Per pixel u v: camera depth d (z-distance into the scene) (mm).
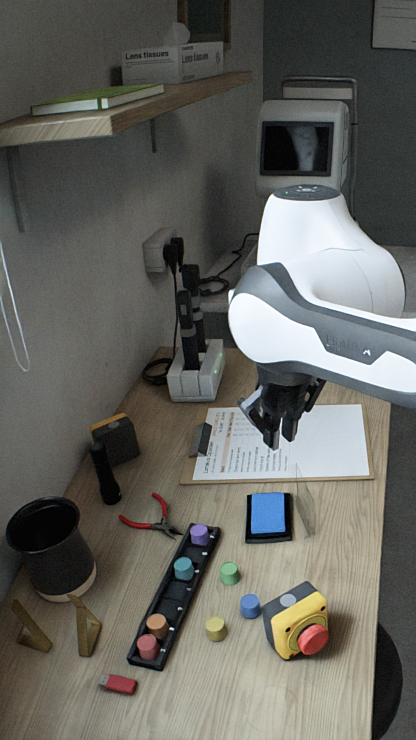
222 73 1096
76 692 661
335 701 700
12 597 757
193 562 835
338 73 1995
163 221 1309
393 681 927
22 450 825
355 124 1563
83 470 985
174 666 713
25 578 787
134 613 769
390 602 1739
